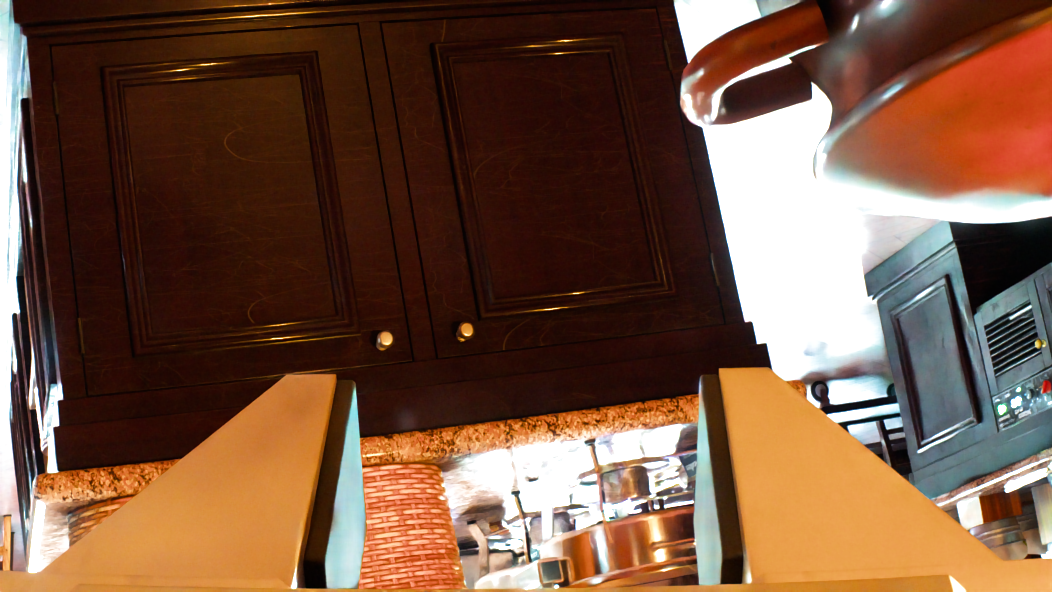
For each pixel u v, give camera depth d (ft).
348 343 9.863
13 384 15.806
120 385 9.512
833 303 22.022
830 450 0.538
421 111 10.417
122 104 10.001
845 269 20.374
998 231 18.934
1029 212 1.917
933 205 1.886
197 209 9.929
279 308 9.844
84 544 0.520
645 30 10.926
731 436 0.550
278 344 9.776
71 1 10.100
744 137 15.066
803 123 14.967
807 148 15.661
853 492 0.516
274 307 9.840
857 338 24.523
